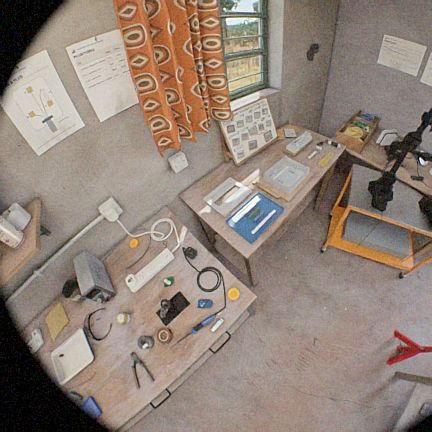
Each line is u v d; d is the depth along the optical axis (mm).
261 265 1644
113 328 586
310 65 1427
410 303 1287
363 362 1040
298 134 1493
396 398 796
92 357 467
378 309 1303
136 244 855
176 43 556
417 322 1163
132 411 377
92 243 734
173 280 754
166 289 727
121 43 448
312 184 1113
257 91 1300
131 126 662
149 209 957
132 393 425
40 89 322
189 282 753
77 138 503
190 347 576
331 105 1994
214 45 637
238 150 1124
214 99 856
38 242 336
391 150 1239
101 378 436
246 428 779
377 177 1282
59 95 381
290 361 1109
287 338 1228
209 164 1169
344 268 1584
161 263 779
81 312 604
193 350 569
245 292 729
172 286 737
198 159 1072
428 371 866
